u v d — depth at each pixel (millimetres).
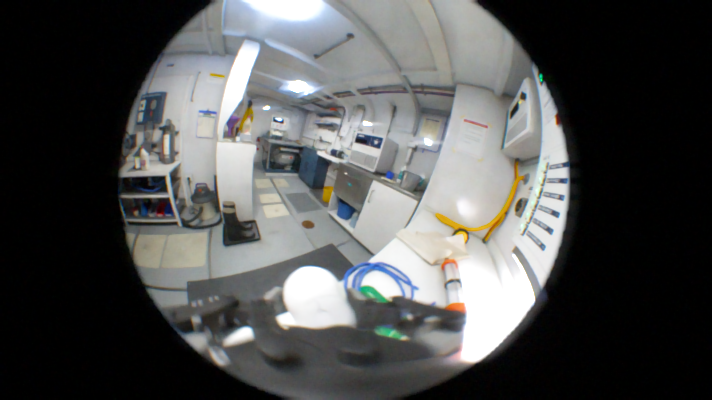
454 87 676
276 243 1143
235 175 990
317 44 684
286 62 991
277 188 2304
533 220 111
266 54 808
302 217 1716
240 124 2433
